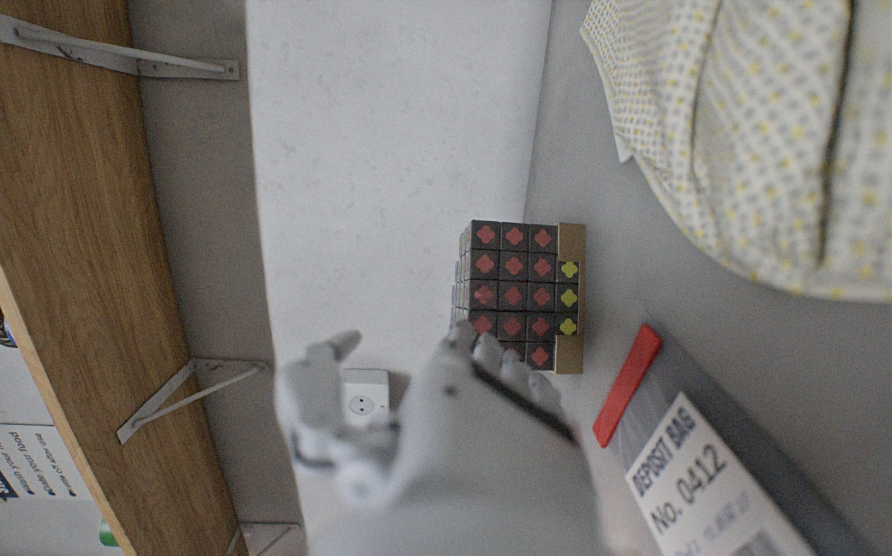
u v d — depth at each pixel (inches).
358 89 15.73
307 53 14.93
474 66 15.81
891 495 3.35
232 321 19.44
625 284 9.13
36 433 21.03
